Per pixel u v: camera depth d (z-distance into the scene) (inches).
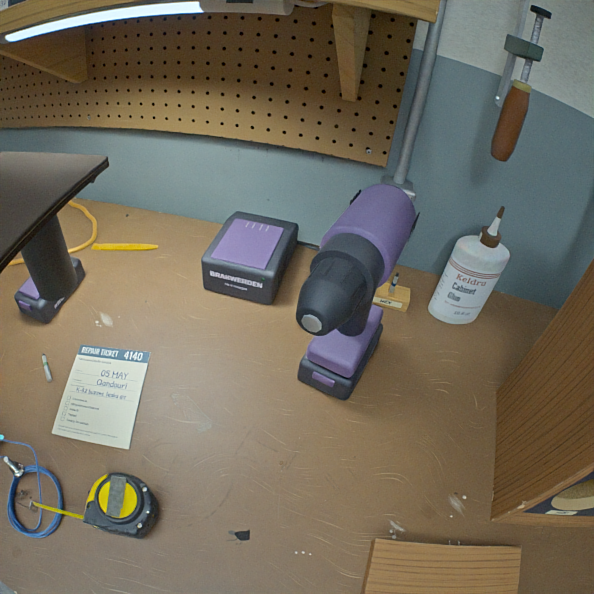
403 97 19.66
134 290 22.33
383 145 21.04
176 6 10.13
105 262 23.76
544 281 25.37
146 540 12.76
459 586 11.63
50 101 22.84
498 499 14.47
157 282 22.98
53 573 10.52
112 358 18.63
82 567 11.16
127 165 27.30
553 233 22.55
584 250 22.49
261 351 20.30
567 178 19.59
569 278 24.46
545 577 11.77
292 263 25.30
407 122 20.15
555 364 13.94
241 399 18.21
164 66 20.05
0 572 9.53
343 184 24.70
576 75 14.99
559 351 13.89
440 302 22.23
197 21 17.67
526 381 16.28
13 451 14.04
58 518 12.44
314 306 10.26
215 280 22.10
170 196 28.58
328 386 18.23
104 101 22.39
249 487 15.18
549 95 16.56
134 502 12.54
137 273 23.34
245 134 22.55
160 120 22.88
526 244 23.83
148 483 14.61
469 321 22.90
